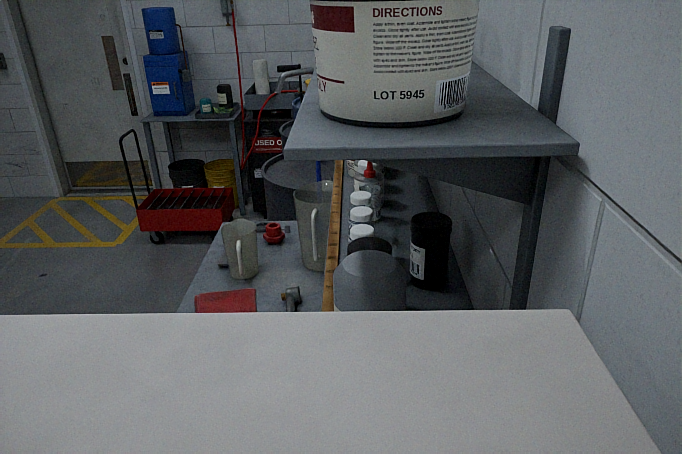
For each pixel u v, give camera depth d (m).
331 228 1.083
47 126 4.492
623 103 0.378
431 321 0.370
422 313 0.379
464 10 0.450
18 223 4.239
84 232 4.056
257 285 1.627
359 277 0.594
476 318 0.372
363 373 0.324
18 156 4.574
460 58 0.472
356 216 0.929
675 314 0.320
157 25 3.740
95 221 4.234
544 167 0.526
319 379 0.320
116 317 0.384
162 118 3.958
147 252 3.736
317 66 0.508
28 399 0.312
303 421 0.291
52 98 4.460
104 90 4.420
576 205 0.461
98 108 4.491
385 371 0.325
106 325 0.376
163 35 3.766
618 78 0.385
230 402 0.305
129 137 4.602
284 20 4.027
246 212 4.313
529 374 0.319
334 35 0.461
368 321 0.372
